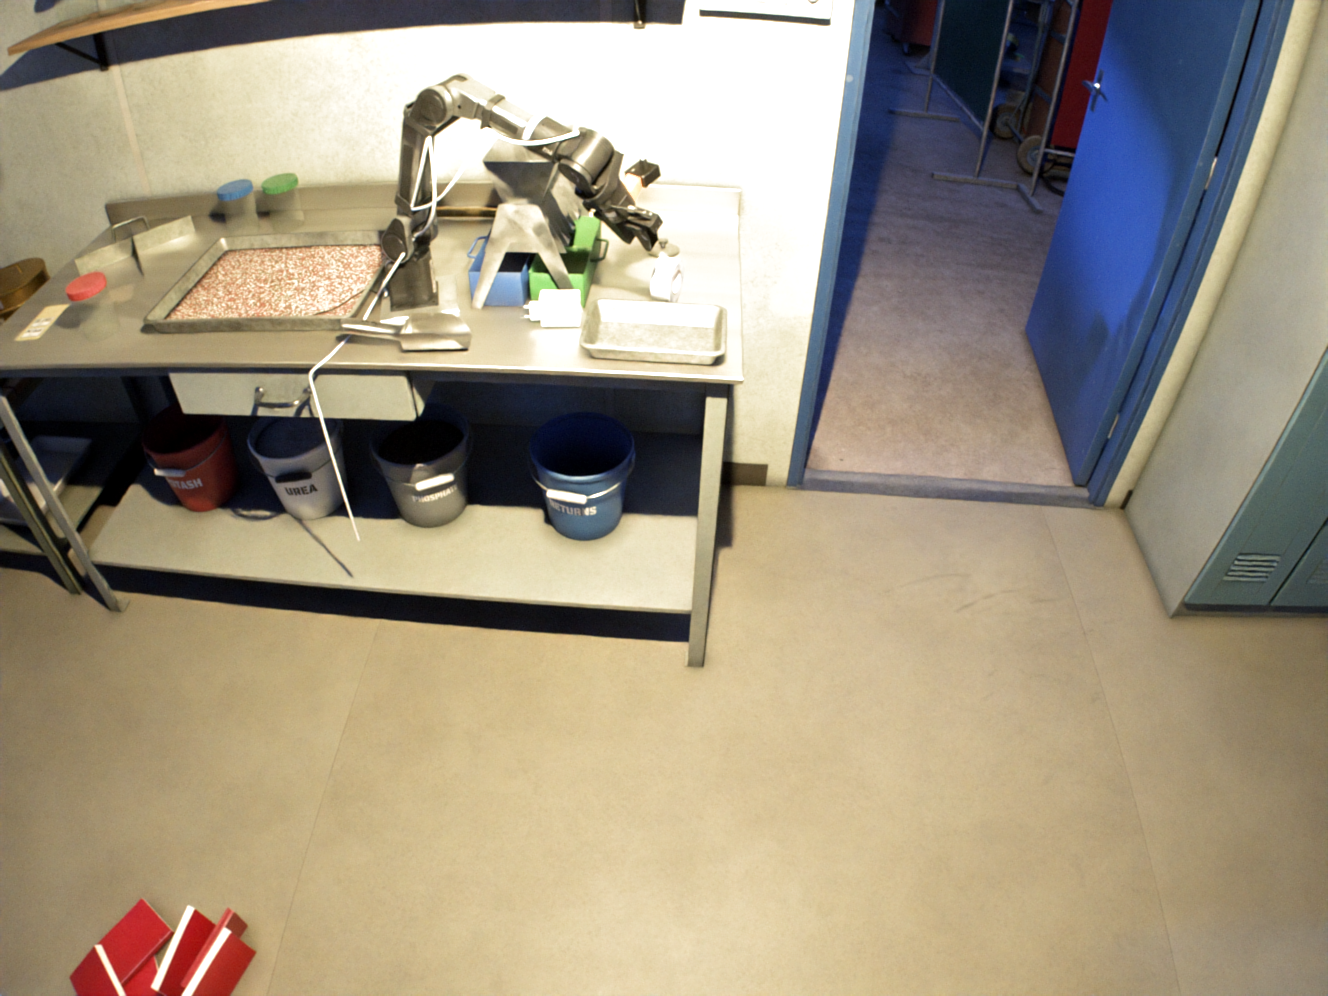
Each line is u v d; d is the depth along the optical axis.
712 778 1.710
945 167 4.397
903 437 2.565
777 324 2.009
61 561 1.877
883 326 3.047
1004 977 1.391
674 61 1.576
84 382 2.197
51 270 1.919
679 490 2.054
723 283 1.560
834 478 2.407
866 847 1.599
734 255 1.649
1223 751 1.744
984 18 3.917
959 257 3.532
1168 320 1.926
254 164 1.737
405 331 1.344
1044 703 1.857
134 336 1.408
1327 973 1.310
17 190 1.739
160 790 1.586
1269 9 1.352
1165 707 1.843
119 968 1.259
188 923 1.286
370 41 1.545
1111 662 1.945
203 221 1.786
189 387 1.395
